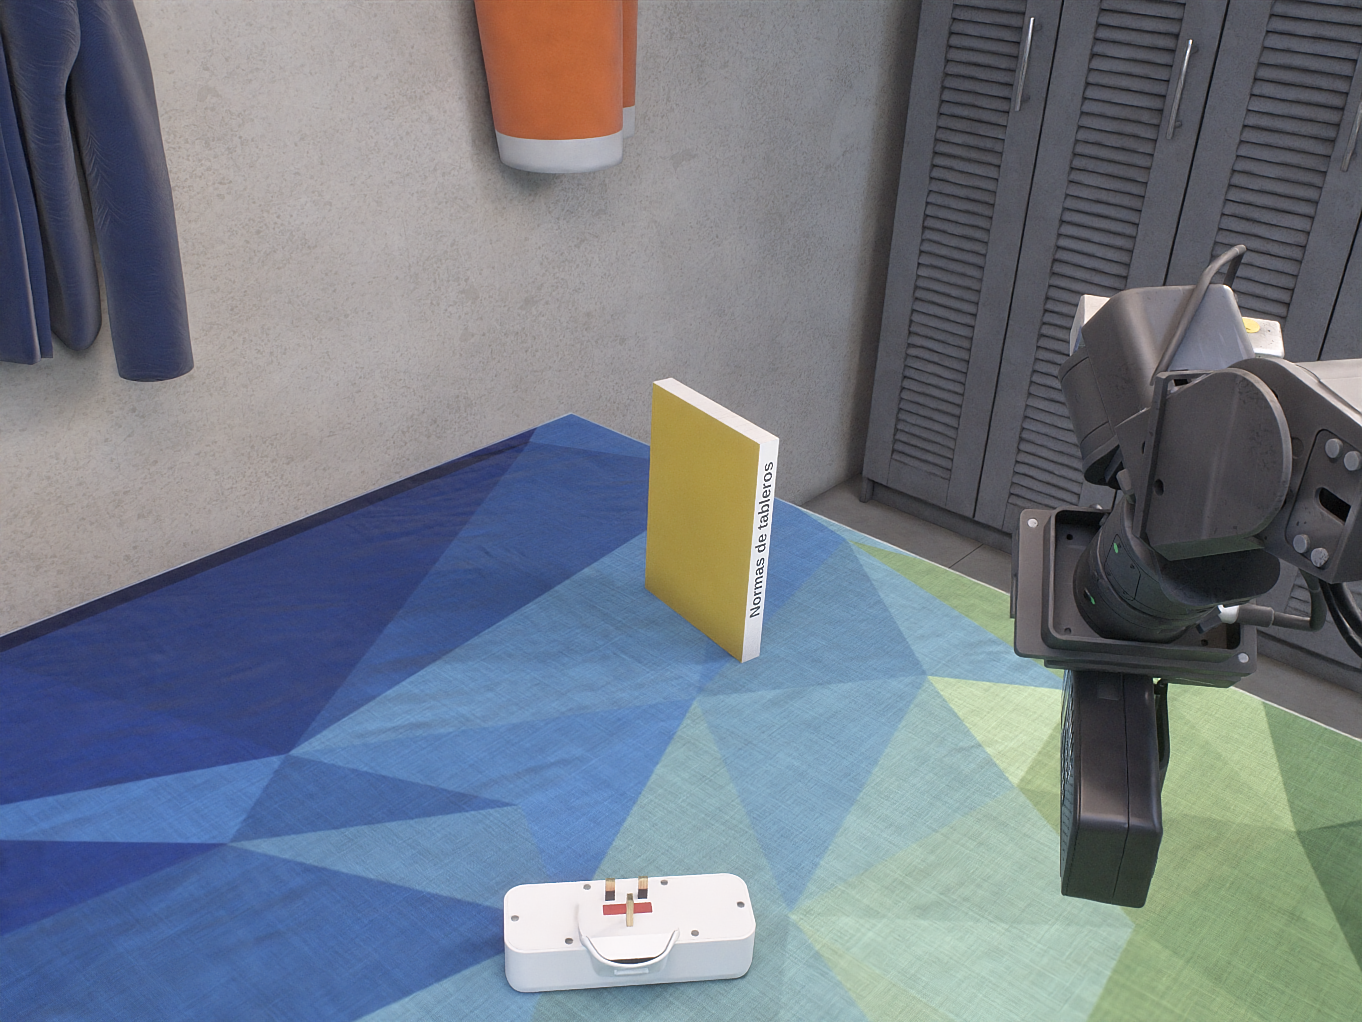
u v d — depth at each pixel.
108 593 1.264
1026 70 2.407
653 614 1.278
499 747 1.084
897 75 2.744
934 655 1.237
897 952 0.904
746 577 1.168
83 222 1.396
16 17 1.243
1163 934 0.931
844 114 2.644
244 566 1.322
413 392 2.009
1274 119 2.196
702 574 1.227
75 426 1.601
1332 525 0.395
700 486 1.192
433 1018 0.836
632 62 2.008
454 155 1.910
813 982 0.877
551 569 1.346
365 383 1.930
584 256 2.199
